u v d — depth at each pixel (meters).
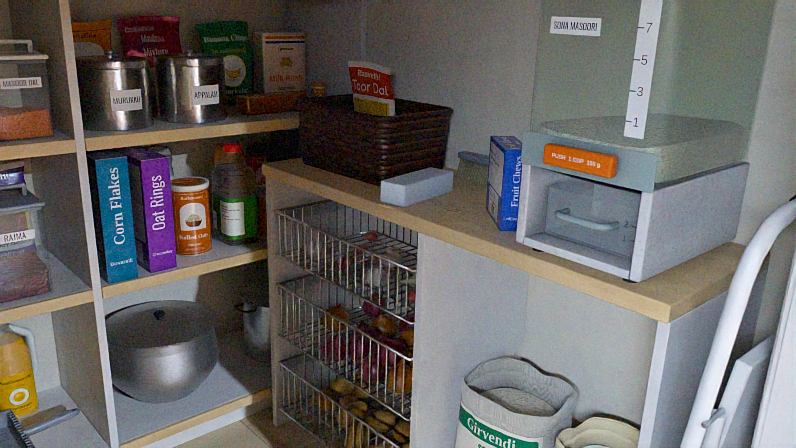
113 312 1.979
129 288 1.588
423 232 1.307
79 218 1.509
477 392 1.525
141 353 1.746
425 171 1.478
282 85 2.017
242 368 2.045
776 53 1.124
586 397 1.545
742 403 0.851
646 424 1.029
